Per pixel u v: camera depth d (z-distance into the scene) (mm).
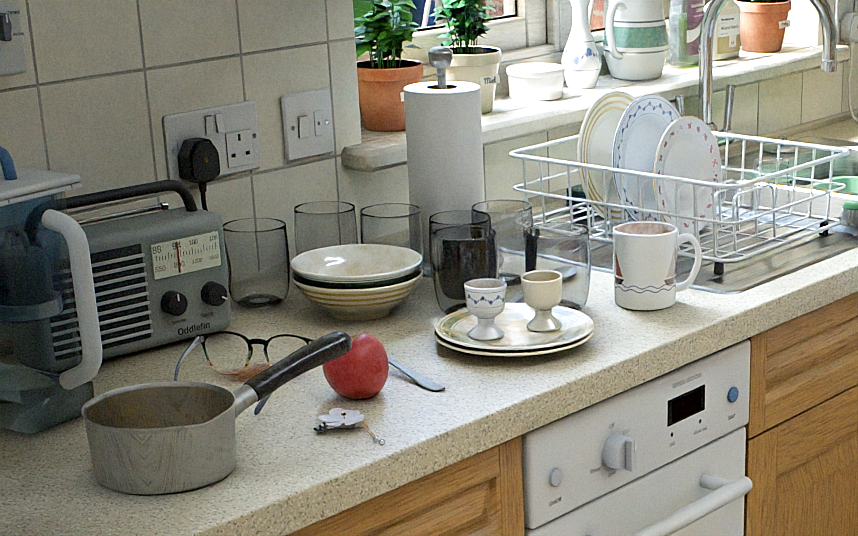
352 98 2367
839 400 2464
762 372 2277
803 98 3291
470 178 2308
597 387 1957
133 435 1580
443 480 1810
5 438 1751
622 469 2022
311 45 2288
